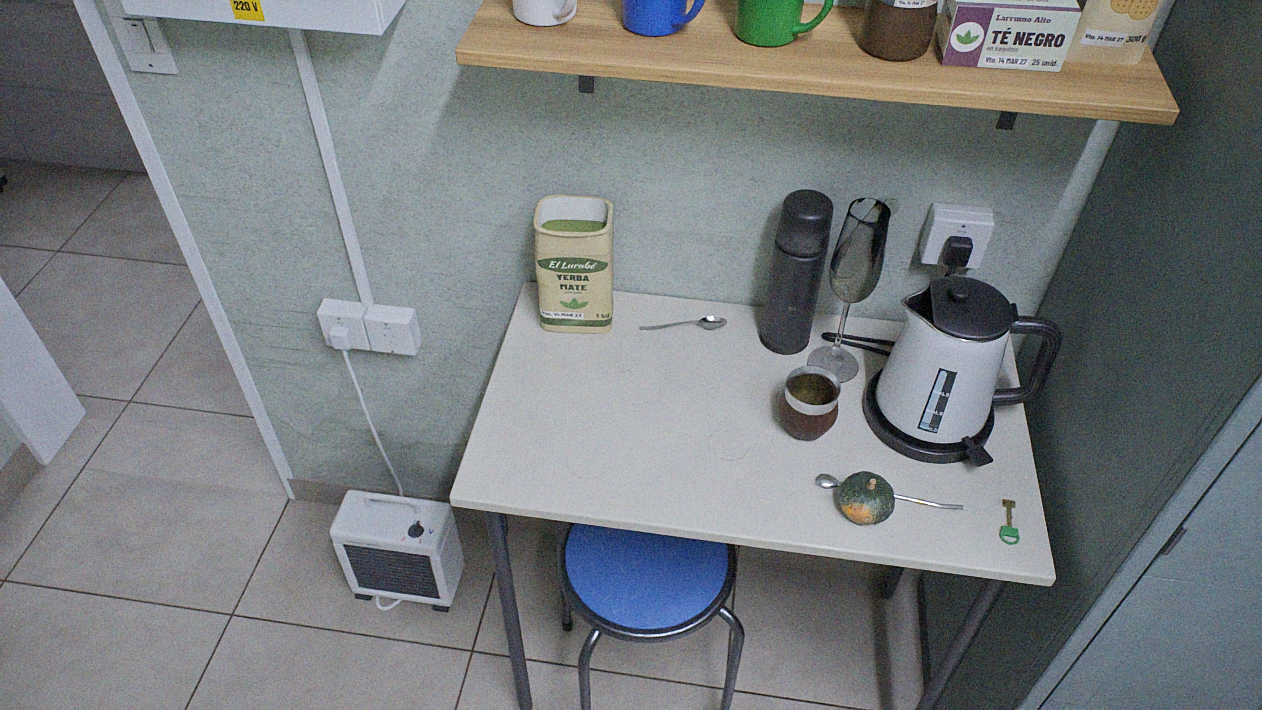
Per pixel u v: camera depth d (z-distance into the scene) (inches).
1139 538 39.99
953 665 56.42
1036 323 46.91
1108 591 42.67
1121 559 41.42
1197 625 43.52
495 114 52.54
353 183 57.69
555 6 42.43
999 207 51.86
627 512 48.47
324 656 74.44
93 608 77.21
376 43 50.47
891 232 54.17
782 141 50.97
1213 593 41.56
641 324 58.27
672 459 50.91
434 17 48.85
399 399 72.42
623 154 53.14
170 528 82.70
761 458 51.00
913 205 52.62
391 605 77.25
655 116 51.06
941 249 52.57
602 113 51.44
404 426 74.83
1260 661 44.87
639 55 41.38
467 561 80.60
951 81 40.01
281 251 62.86
